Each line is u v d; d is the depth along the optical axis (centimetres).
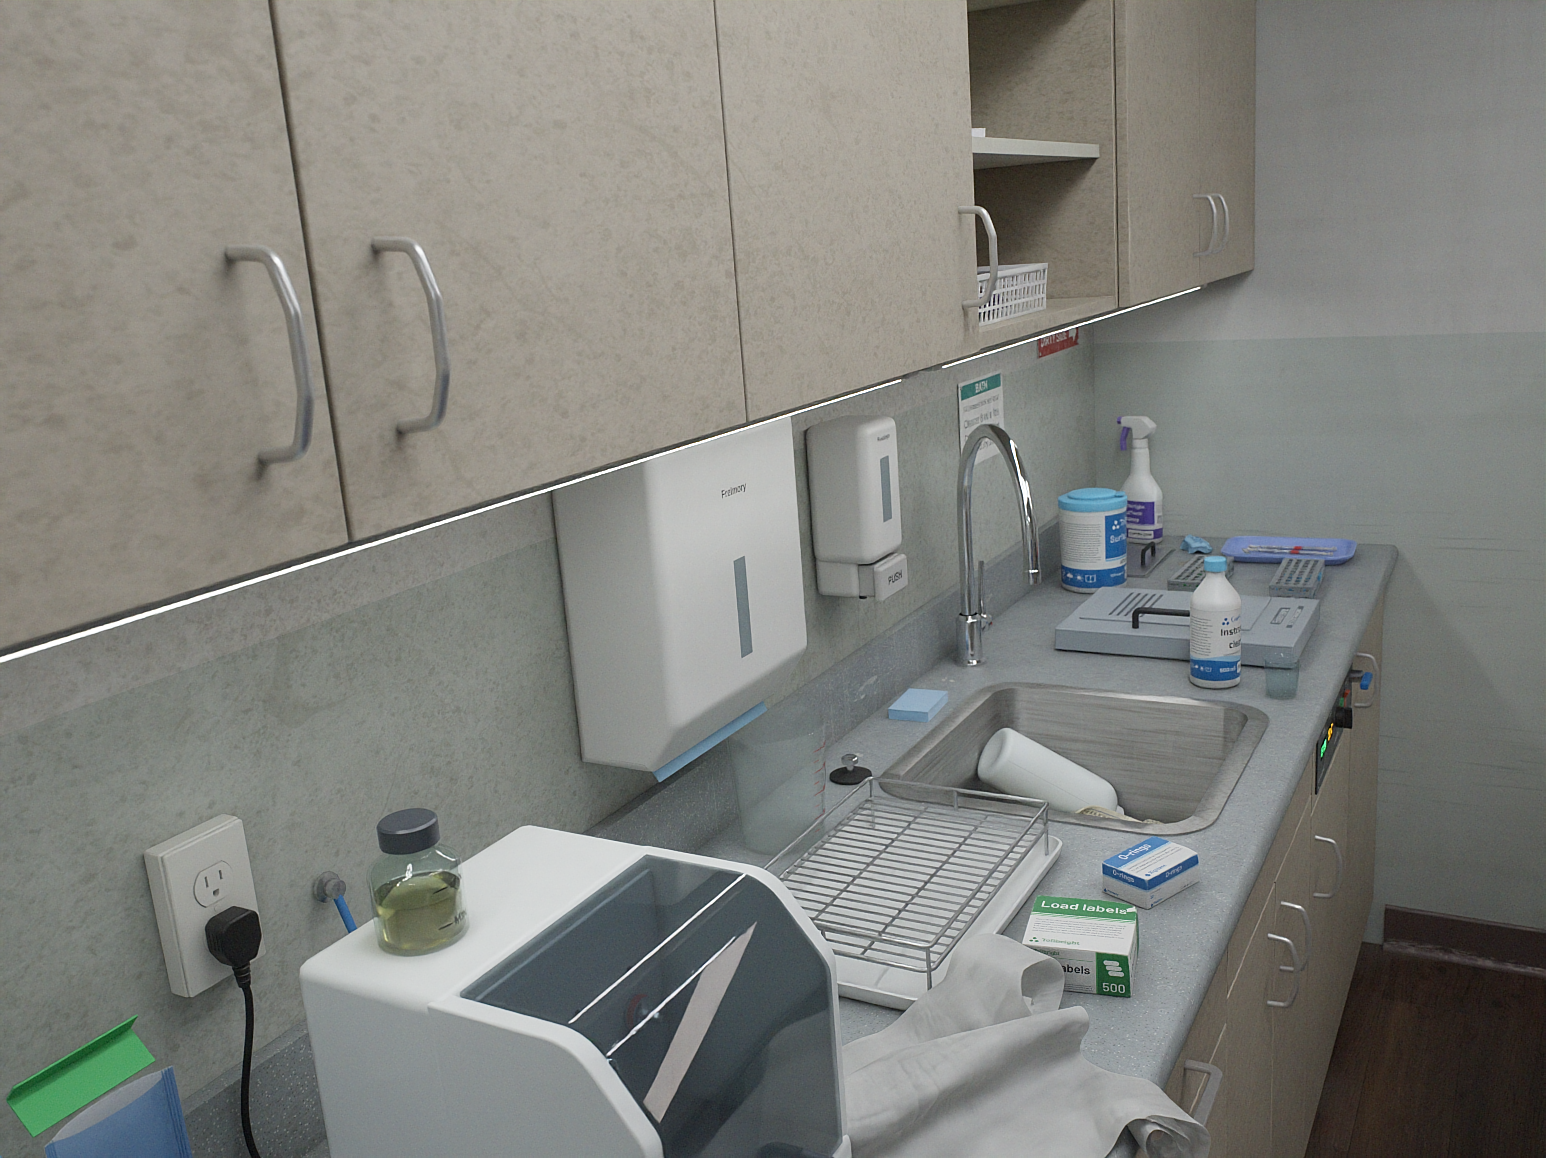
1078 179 195.9
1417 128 257.1
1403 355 267.8
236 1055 107.6
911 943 124.2
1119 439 299.5
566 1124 80.0
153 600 61.0
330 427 69.4
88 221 57.3
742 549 145.6
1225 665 201.1
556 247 84.2
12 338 54.7
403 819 90.1
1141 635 217.9
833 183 115.6
